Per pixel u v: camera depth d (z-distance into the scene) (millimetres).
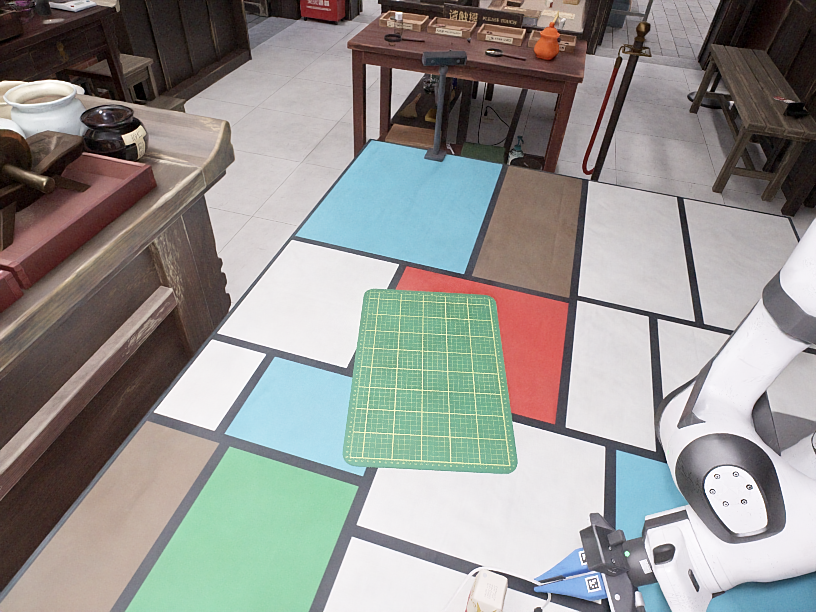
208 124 1113
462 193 1551
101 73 2673
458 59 1500
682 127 3765
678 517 580
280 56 4391
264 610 723
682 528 570
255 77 4028
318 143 3294
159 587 738
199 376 1010
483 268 1298
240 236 2549
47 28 2199
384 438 928
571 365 1081
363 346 1084
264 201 2784
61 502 950
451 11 2528
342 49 4599
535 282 1269
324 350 1075
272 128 3412
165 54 3465
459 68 2243
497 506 851
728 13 4378
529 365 1075
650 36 5385
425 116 3112
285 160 3115
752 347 590
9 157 852
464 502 853
